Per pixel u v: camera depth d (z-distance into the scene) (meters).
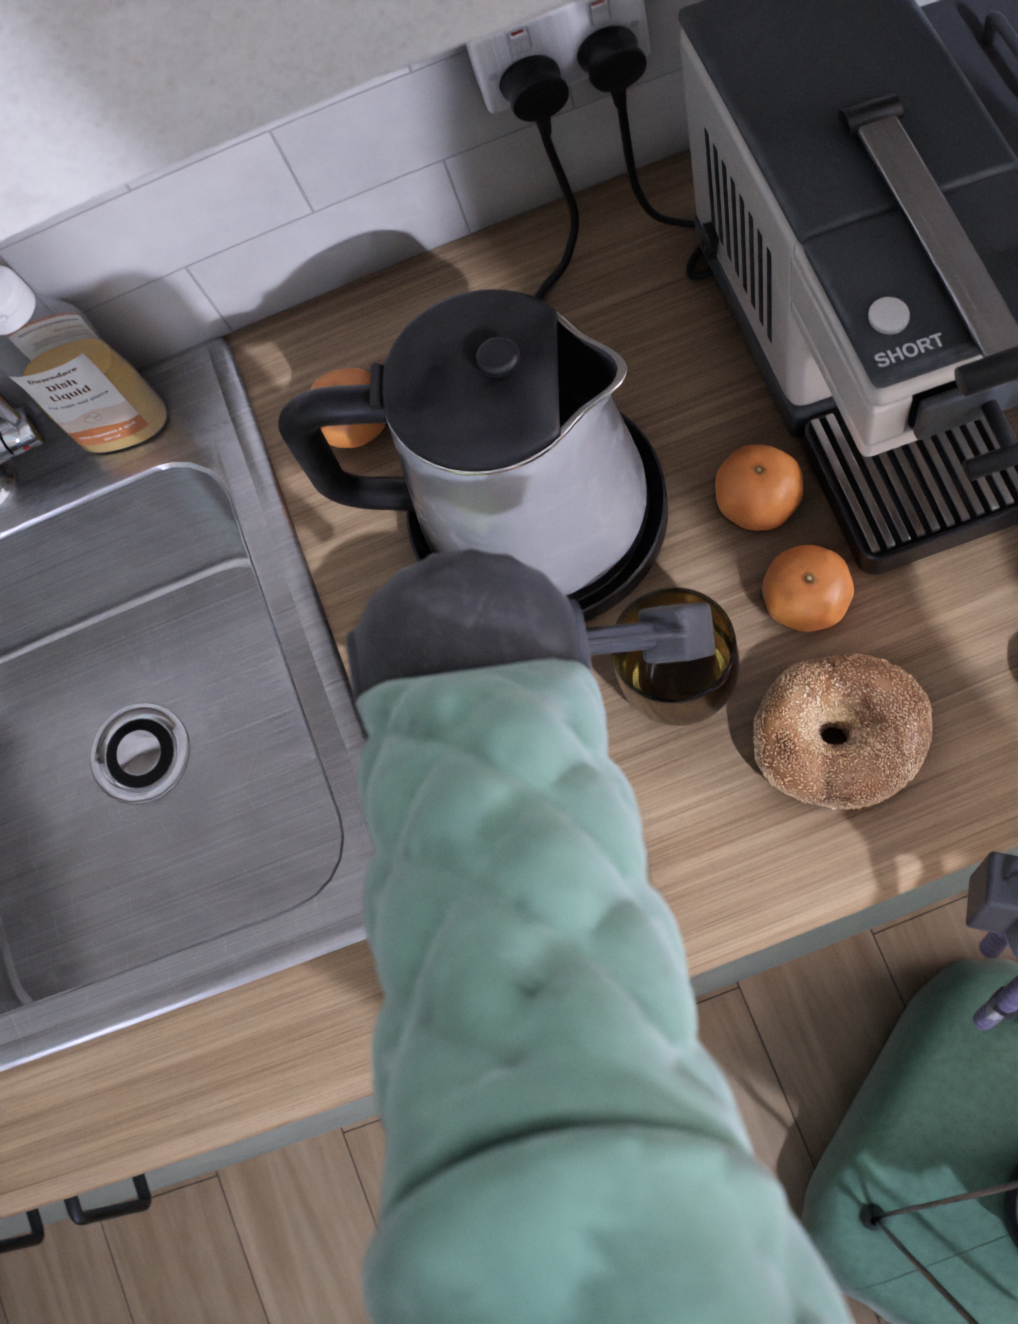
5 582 1.127
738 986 1.749
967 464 0.731
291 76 0.432
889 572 0.947
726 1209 0.237
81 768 1.187
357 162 0.954
